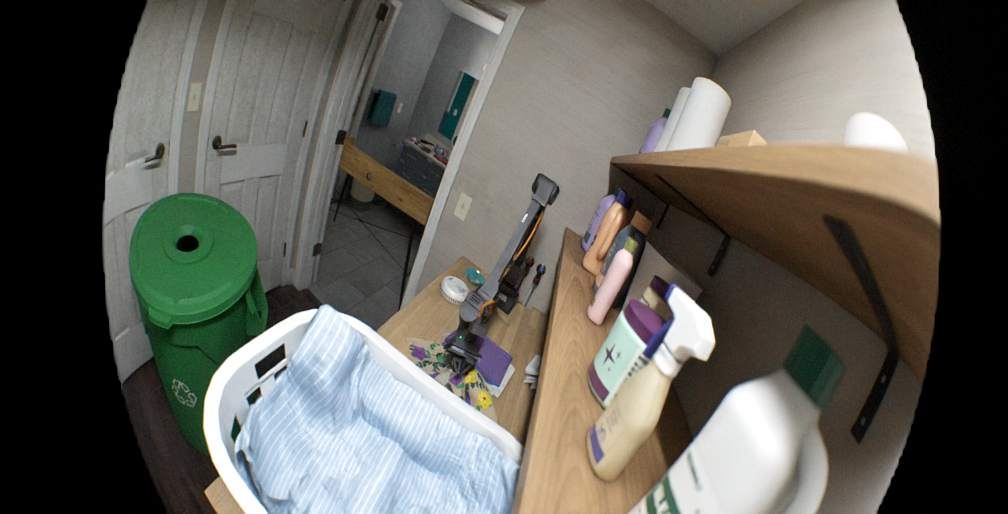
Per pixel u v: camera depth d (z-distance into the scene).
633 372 0.416
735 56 0.980
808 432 0.128
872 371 0.160
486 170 1.508
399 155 3.749
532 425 0.362
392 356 0.488
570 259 1.038
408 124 4.144
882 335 0.150
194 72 0.645
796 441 0.130
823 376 0.132
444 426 0.466
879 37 0.175
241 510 0.251
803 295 0.356
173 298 0.467
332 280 2.265
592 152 1.399
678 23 1.199
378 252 3.004
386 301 2.501
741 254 0.593
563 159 1.430
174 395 0.498
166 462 0.353
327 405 0.399
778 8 0.625
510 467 0.410
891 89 0.165
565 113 1.390
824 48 0.397
